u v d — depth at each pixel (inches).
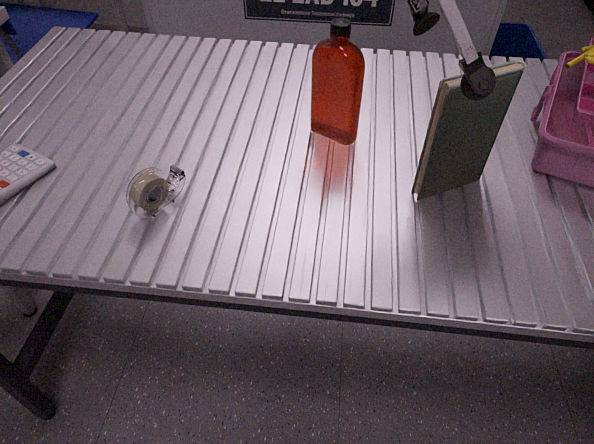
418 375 51.76
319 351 53.55
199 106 36.57
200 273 25.86
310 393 50.29
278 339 54.51
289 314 26.96
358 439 47.23
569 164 30.12
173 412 48.86
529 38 74.57
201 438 47.17
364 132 34.54
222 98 37.34
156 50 42.31
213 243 27.31
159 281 25.48
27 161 31.18
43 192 30.01
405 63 41.21
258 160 32.32
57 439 47.07
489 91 20.73
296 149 33.16
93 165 31.79
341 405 49.47
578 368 52.57
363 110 36.41
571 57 36.55
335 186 30.64
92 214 28.77
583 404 49.90
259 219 28.61
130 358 52.82
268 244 27.90
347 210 29.84
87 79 38.98
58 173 31.25
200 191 30.21
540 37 104.44
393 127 35.76
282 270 26.05
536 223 28.59
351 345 54.09
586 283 25.92
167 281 25.49
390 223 28.49
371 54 42.22
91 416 48.56
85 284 26.32
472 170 29.94
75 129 34.43
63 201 29.54
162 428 47.79
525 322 24.03
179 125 34.90
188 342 54.17
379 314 25.08
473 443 47.12
